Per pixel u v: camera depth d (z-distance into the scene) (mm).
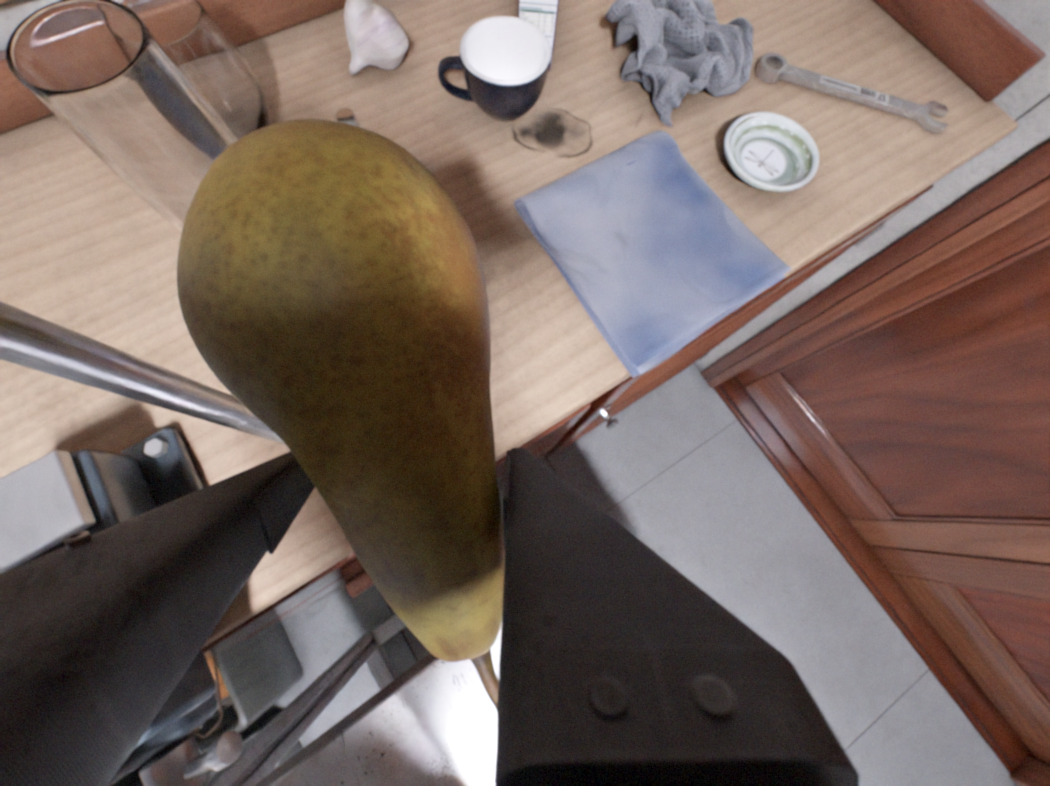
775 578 1194
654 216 414
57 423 337
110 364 105
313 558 320
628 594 63
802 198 435
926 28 494
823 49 495
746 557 1205
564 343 378
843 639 1161
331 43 458
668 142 429
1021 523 828
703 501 1241
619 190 416
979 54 469
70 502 256
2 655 54
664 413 1307
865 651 1156
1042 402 704
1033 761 1090
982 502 880
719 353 1224
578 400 365
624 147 429
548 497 90
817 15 510
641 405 1310
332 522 328
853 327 912
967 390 793
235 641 451
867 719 1112
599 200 411
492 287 389
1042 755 1076
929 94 485
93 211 388
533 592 64
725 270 399
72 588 65
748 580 1189
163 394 123
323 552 322
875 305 847
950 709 1129
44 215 385
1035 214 591
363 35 411
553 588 64
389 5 477
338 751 296
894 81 487
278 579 315
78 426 337
